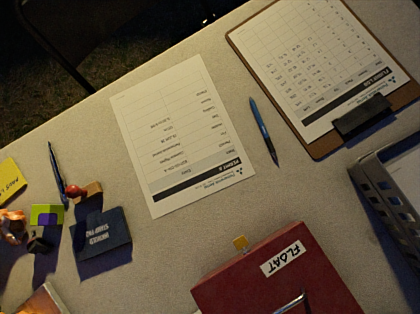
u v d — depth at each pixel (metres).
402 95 0.463
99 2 0.670
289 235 0.381
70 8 0.649
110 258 0.500
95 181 0.513
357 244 0.437
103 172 0.532
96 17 0.687
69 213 0.529
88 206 0.525
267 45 0.518
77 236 0.501
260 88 0.510
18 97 1.507
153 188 0.509
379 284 0.422
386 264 0.426
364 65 0.482
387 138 0.458
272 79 0.505
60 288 0.505
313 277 0.367
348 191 0.453
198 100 0.526
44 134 0.570
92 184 0.512
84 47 0.712
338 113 0.474
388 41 0.486
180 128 0.522
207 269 0.468
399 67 0.471
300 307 0.363
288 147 0.482
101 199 0.523
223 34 0.543
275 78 0.504
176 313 0.464
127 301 0.481
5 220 0.506
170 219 0.494
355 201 0.449
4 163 0.564
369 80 0.476
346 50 0.492
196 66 0.539
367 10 0.503
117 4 0.689
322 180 0.463
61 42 0.676
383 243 0.431
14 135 1.468
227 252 0.468
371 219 0.440
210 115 0.516
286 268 0.374
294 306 0.365
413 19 0.486
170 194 0.502
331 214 0.451
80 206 0.528
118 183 0.523
